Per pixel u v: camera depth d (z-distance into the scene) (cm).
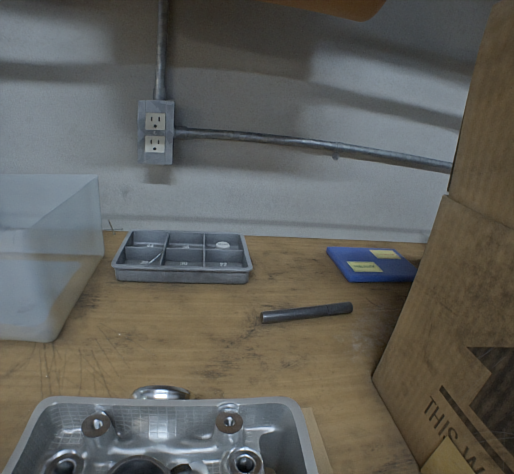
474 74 17.4
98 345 31.6
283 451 19.2
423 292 24.1
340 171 62.1
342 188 63.8
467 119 18.5
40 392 24.8
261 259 54.8
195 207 61.2
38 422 15.1
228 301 42.3
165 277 44.0
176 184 58.5
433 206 69.1
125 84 49.0
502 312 16.3
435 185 66.6
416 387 23.7
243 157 58.1
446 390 20.3
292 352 34.4
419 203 68.1
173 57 48.3
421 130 60.2
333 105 55.8
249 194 61.6
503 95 15.7
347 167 61.9
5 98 46.4
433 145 62.1
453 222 20.9
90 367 28.6
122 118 51.5
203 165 57.7
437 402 21.0
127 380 28.0
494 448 16.1
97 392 26.1
